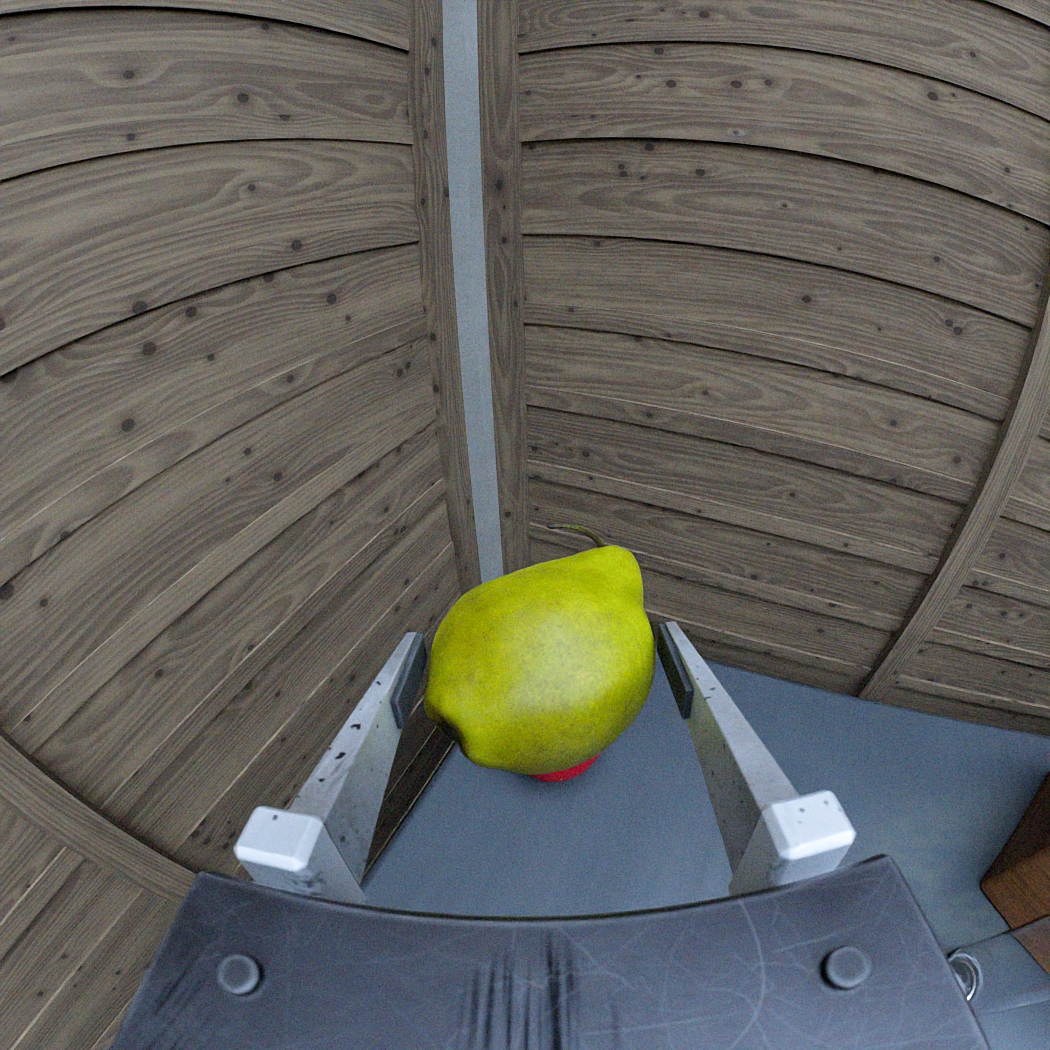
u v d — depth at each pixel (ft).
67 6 0.256
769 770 0.244
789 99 0.945
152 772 0.902
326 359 1.250
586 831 1.228
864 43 0.722
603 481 1.987
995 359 1.037
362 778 0.286
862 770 1.269
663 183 1.272
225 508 1.060
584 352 1.724
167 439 0.862
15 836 0.507
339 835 0.236
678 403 1.672
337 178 1.063
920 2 0.547
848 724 1.430
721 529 1.875
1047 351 0.882
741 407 1.572
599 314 1.606
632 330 1.588
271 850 0.188
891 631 1.729
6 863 0.463
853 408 1.379
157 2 0.402
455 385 1.824
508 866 1.142
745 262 1.302
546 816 1.274
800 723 1.467
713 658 2.275
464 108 1.231
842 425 1.428
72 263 0.550
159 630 0.918
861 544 1.597
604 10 0.978
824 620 1.867
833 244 1.133
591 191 1.380
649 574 2.169
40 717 0.617
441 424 1.852
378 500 1.648
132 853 0.778
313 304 1.155
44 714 0.627
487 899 1.058
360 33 0.874
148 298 0.724
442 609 2.261
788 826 0.190
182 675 1.000
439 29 1.059
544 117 1.269
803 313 1.304
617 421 1.826
